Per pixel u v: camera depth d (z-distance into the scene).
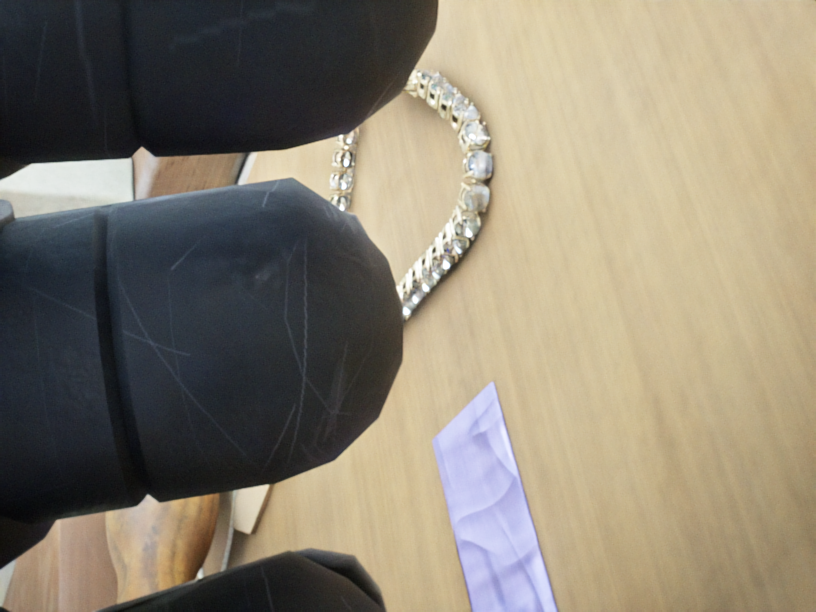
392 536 0.218
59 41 0.083
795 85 0.132
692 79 0.149
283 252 0.100
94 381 0.096
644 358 0.152
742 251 0.137
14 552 0.102
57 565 0.369
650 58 0.158
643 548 0.148
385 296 0.105
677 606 0.141
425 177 0.221
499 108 0.197
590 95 0.171
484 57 0.204
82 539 0.374
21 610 0.427
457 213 0.198
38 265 0.100
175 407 0.097
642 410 0.151
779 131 0.133
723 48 0.144
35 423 0.096
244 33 0.084
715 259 0.141
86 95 0.085
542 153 0.182
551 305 0.175
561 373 0.170
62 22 0.082
